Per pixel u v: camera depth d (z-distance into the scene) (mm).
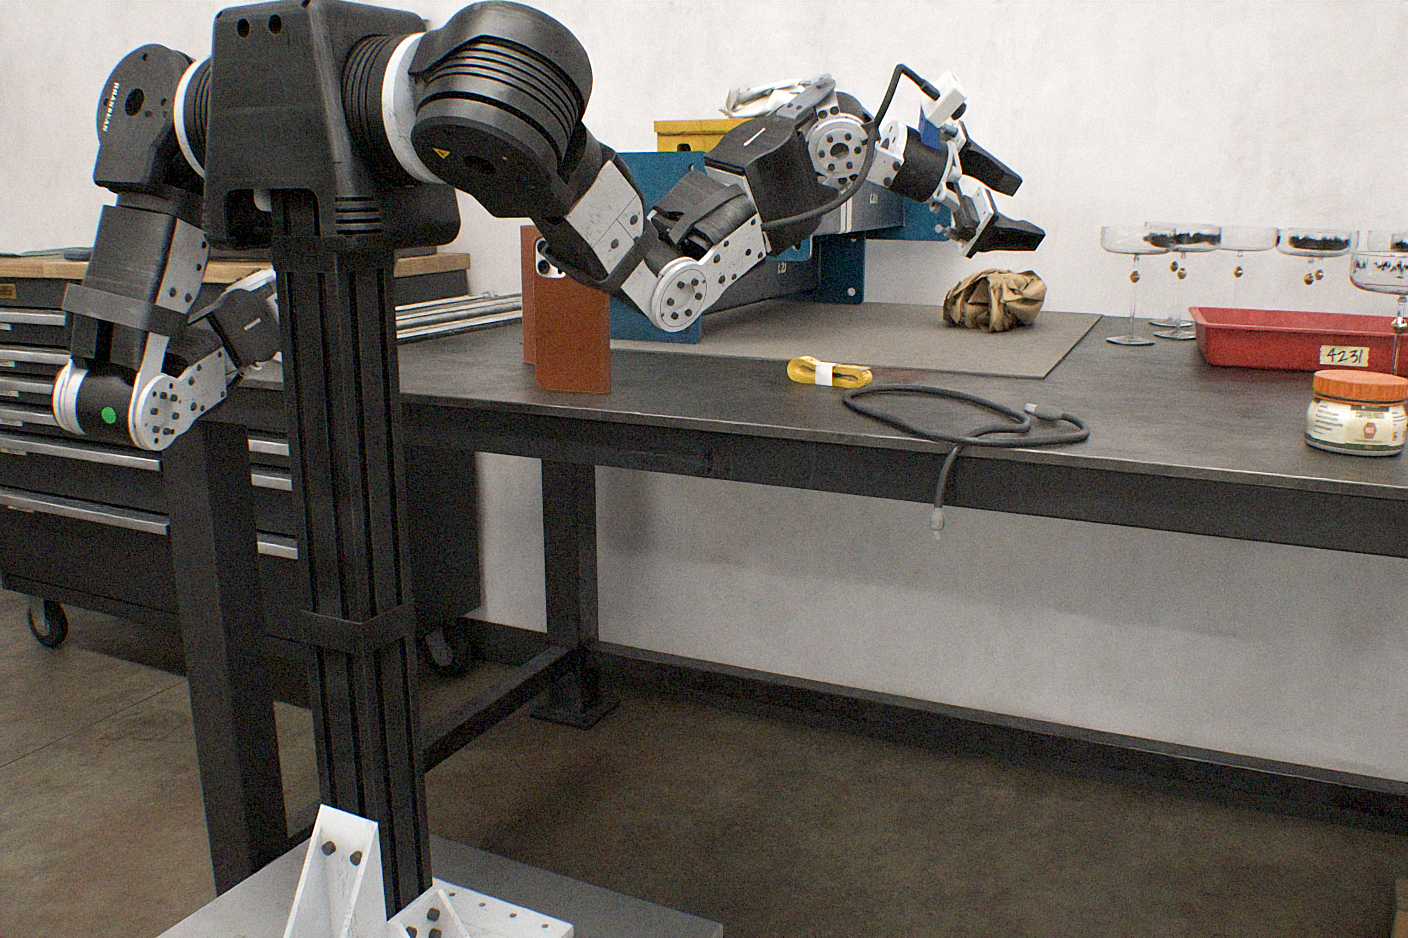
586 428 1226
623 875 1989
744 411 1188
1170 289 2039
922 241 2214
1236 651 2121
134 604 2682
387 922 941
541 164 732
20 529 2807
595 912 1092
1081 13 2002
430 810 2195
